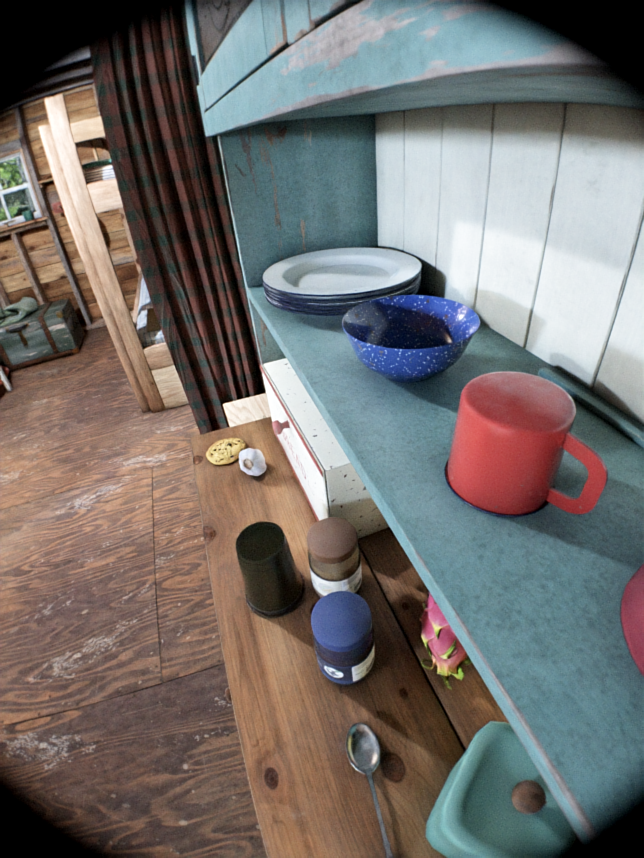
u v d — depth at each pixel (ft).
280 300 2.035
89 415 8.927
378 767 1.464
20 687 4.350
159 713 4.143
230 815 3.383
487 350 1.684
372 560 2.206
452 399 1.426
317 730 1.587
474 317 1.488
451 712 1.597
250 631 1.945
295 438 2.315
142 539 6.065
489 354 1.656
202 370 5.159
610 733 0.618
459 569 0.908
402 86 0.415
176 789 3.563
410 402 1.431
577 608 0.807
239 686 1.745
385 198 2.402
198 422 5.597
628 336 1.209
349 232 2.580
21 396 9.977
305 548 2.301
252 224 2.362
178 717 4.107
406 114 1.924
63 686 4.376
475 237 1.762
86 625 4.996
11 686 4.354
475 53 0.288
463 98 1.120
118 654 4.683
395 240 2.446
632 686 0.672
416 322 1.702
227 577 2.191
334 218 2.498
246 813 3.395
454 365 1.607
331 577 1.858
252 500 2.621
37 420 8.977
